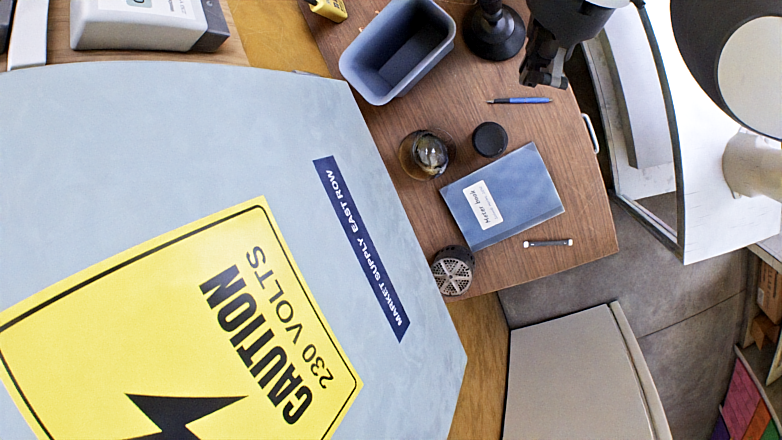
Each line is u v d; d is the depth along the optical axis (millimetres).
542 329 1425
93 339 91
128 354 103
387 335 298
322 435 182
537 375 1151
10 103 67
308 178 272
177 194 156
